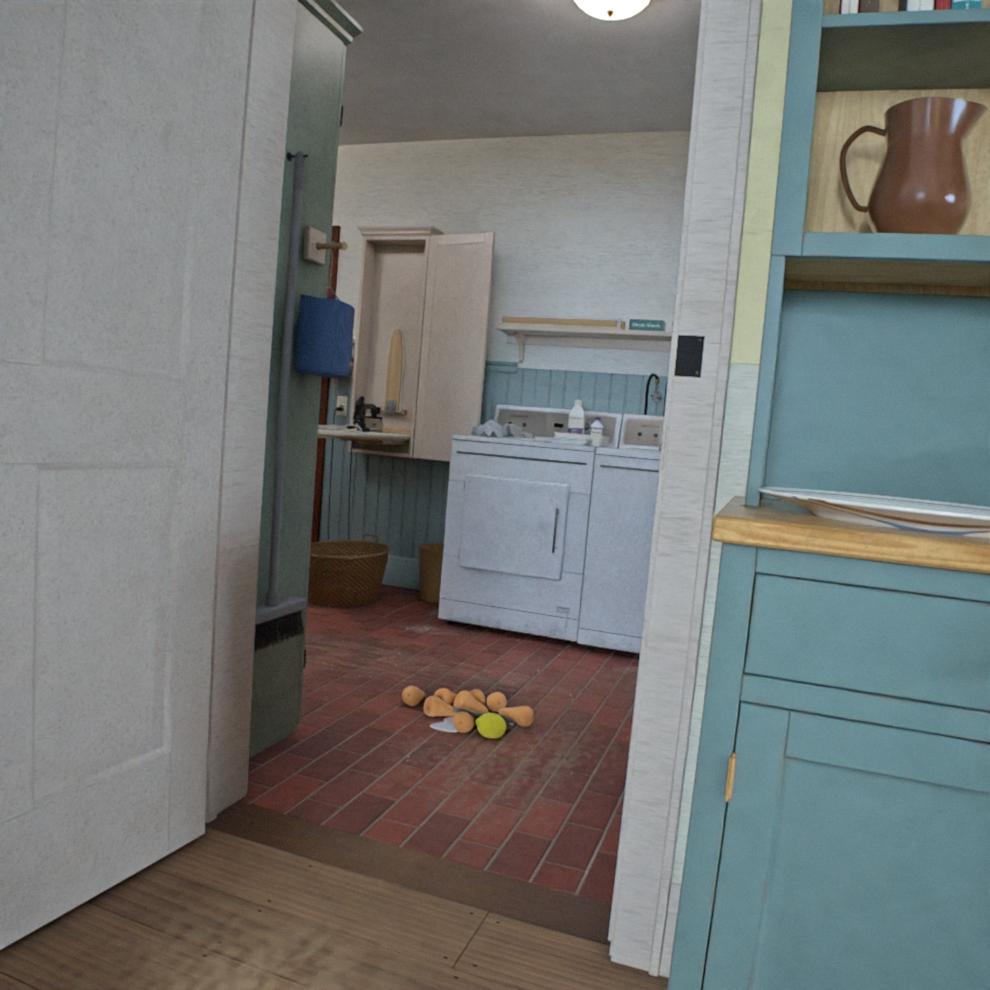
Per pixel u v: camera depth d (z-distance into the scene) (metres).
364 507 4.746
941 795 0.863
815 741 0.899
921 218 1.061
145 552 1.523
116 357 1.416
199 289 1.569
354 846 1.780
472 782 2.163
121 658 1.495
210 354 1.618
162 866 1.624
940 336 1.202
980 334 1.183
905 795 0.874
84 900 1.459
